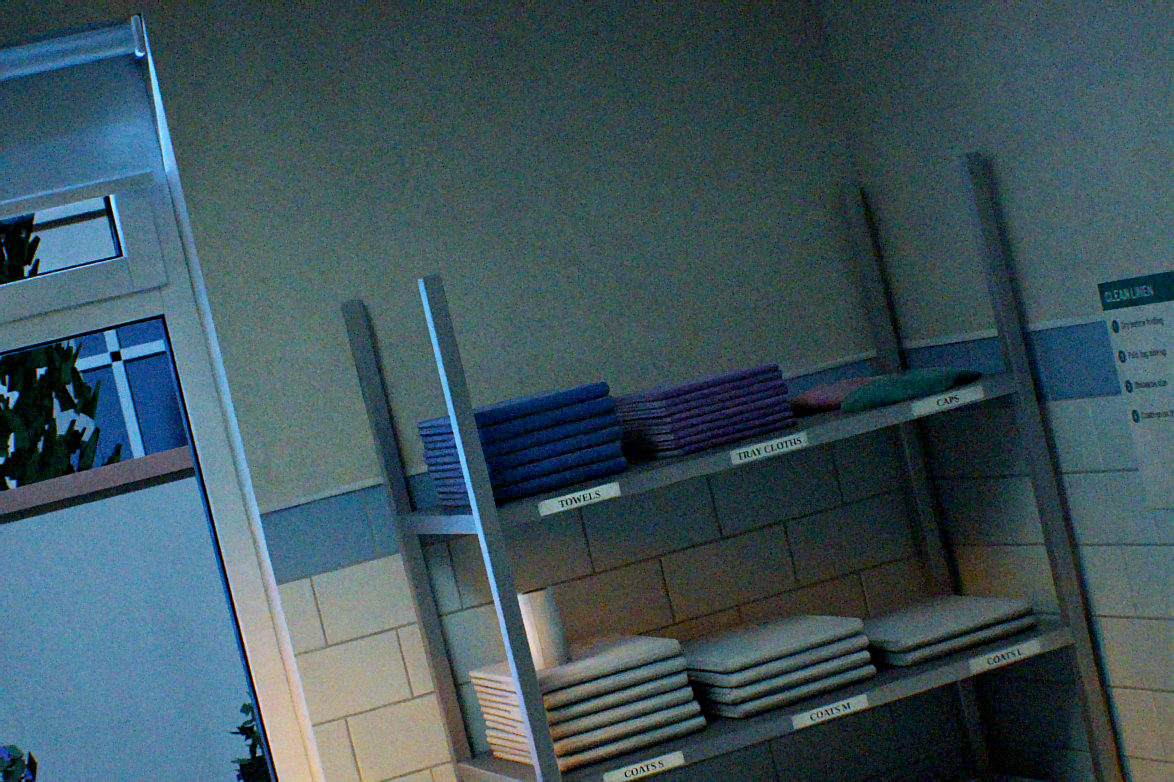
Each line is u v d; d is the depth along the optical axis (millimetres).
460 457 3294
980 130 3558
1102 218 3322
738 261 3847
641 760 3337
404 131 3690
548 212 3755
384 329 3668
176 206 3638
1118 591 3497
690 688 3437
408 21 3700
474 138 3724
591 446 3425
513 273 3733
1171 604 3377
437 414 3687
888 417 3472
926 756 3911
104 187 3589
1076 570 3590
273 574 3601
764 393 3516
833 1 3867
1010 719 3870
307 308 3633
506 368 3724
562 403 3404
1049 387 3547
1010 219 3540
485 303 3718
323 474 3630
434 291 3274
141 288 3622
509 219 3735
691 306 3820
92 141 3592
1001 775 3782
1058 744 3748
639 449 3598
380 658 3644
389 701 3645
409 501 3641
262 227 3617
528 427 3386
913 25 3661
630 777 3330
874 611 3893
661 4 3827
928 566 3910
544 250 3750
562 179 3764
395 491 3634
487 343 3716
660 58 3822
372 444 3655
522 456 3385
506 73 3744
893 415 3474
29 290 3570
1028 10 3367
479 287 3716
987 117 3532
